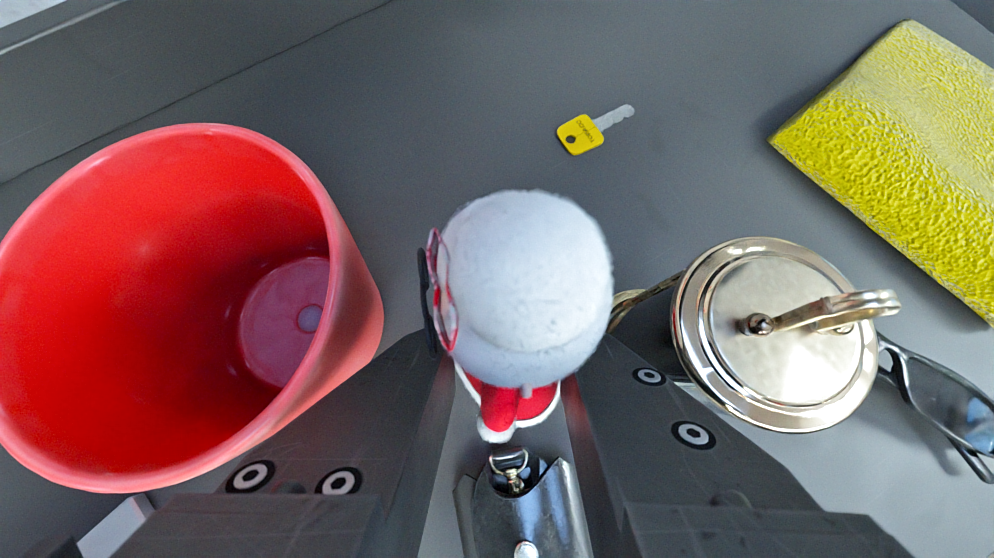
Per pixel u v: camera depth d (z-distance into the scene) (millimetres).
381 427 82
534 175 221
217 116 237
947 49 231
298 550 50
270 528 53
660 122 229
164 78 225
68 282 125
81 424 109
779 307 97
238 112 238
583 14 253
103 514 177
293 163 117
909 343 191
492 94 237
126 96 222
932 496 172
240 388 172
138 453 106
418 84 241
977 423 166
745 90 234
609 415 83
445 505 175
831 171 204
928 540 168
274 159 122
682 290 102
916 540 168
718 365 95
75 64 197
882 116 198
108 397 123
